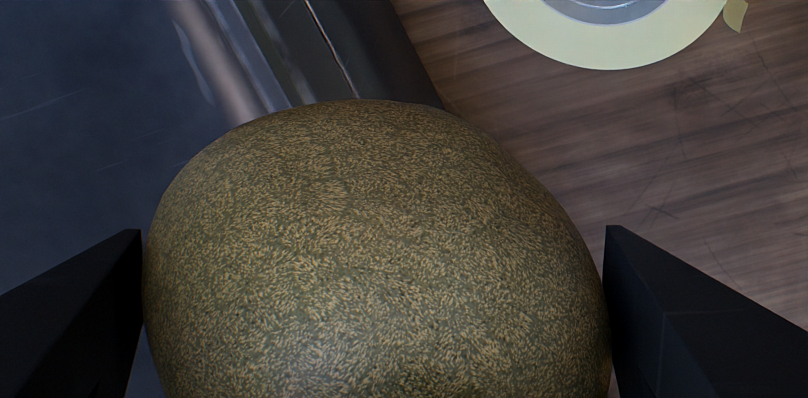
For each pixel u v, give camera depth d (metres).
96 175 0.324
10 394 0.147
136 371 0.344
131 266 0.184
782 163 0.405
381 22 0.378
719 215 0.413
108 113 0.318
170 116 0.317
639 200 0.413
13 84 0.317
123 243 0.183
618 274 0.189
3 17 0.311
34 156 0.324
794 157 0.404
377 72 0.362
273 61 0.320
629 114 0.403
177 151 0.321
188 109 0.316
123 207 0.327
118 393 0.181
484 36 0.397
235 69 0.315
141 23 0.309
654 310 0.174
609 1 0.372
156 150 0.321
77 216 0.329
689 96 0.399
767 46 0.392
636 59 0.375
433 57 0.401
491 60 0.400
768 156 0.405
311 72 0.332
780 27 0.390
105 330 0.175
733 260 0.418
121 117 0.318
